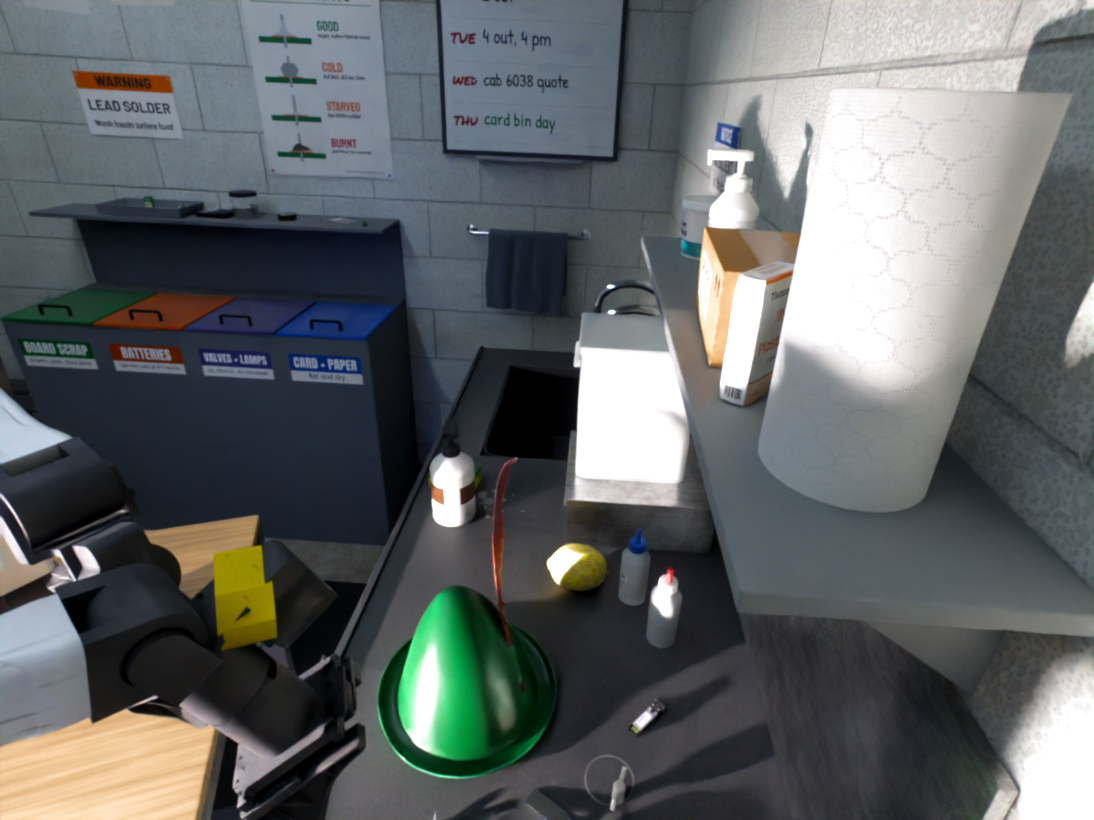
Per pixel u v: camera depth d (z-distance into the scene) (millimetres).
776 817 690
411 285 2388
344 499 2314
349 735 483
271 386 2115
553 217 2245
